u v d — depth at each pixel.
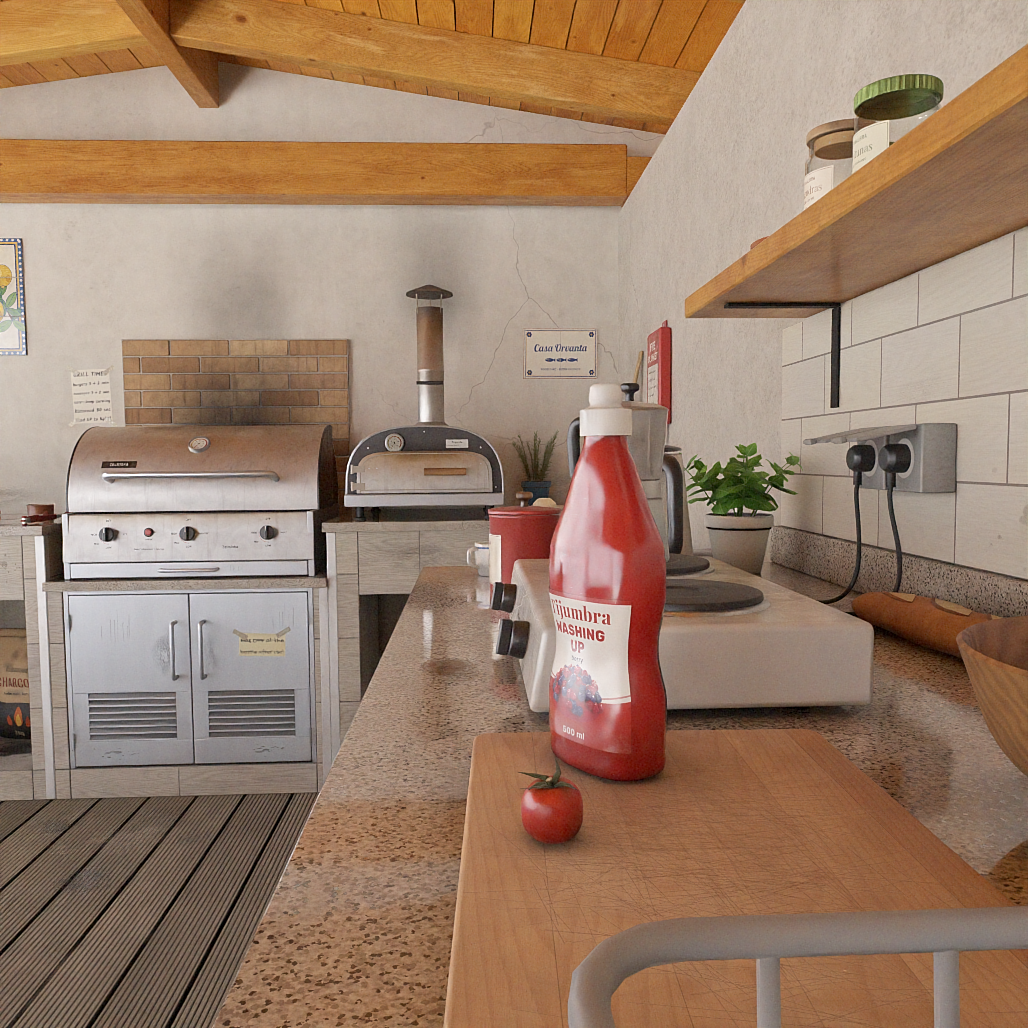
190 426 3.092
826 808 0.452
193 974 1.872
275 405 3.435
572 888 0.370
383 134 3.414
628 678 0.483
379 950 0.364
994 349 0.970
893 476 1.081
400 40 2.856
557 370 3.496
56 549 2.871
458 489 2.937
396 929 0.380
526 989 0.300
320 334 3.452
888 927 0.141
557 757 0.524
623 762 0.484
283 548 2.844
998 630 0.547
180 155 3.171
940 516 1.086
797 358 1.557
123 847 2.490
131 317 3.413
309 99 3.392
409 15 2.805
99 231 3.386
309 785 2.880
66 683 2.825
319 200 3.282
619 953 0.134
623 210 3.351
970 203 0.835
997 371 0.965
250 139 3.392
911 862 0.391
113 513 2.979
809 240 0.973
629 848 0.407
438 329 2.971
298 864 0.442
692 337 2.329
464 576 1.506
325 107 3.397
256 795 2.869
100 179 3.163
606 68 2.893
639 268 3.048
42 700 2.819
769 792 0.474
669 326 2.597
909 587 1.142
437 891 0.413
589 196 3.262
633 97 2.903
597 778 0.496
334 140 3.407
